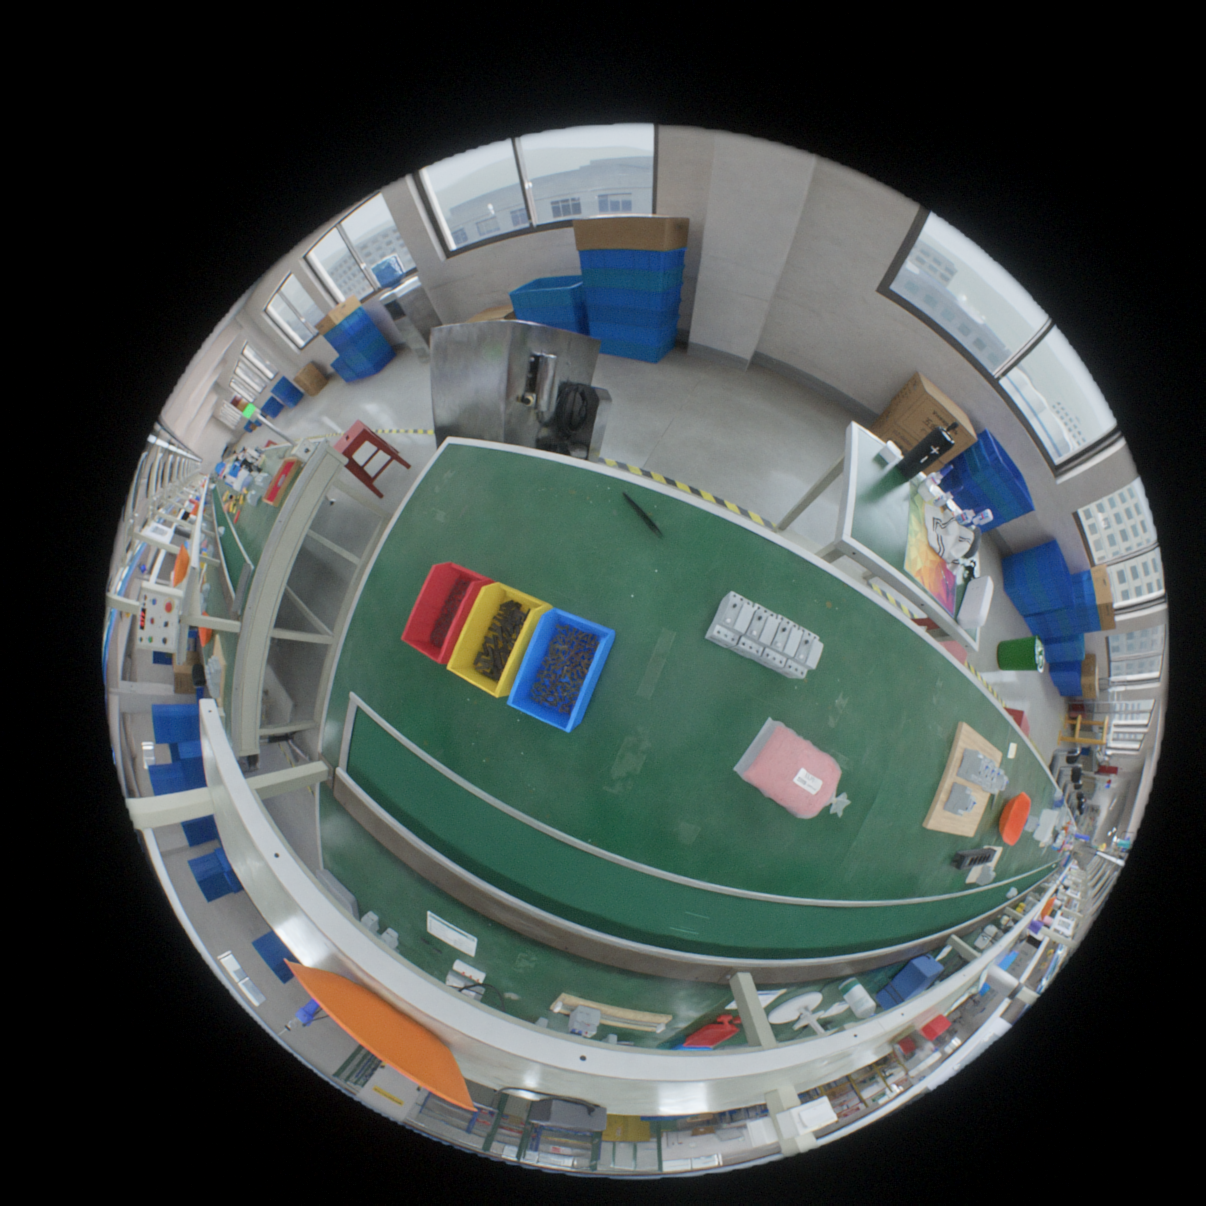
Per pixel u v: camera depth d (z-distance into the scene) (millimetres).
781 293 717
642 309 942
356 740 423
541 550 452
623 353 1335
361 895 380
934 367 564
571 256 713
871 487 466
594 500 460
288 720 1077
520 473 468
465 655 393
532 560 451
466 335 444
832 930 374
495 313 1099
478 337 448
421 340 1149
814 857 399
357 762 418
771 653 387
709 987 364
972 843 374
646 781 418
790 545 449
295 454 439
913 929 351
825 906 384
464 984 350
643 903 395
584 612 442
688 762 420
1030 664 822
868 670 430
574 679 429
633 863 399
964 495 950
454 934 379
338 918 99
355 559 1073
